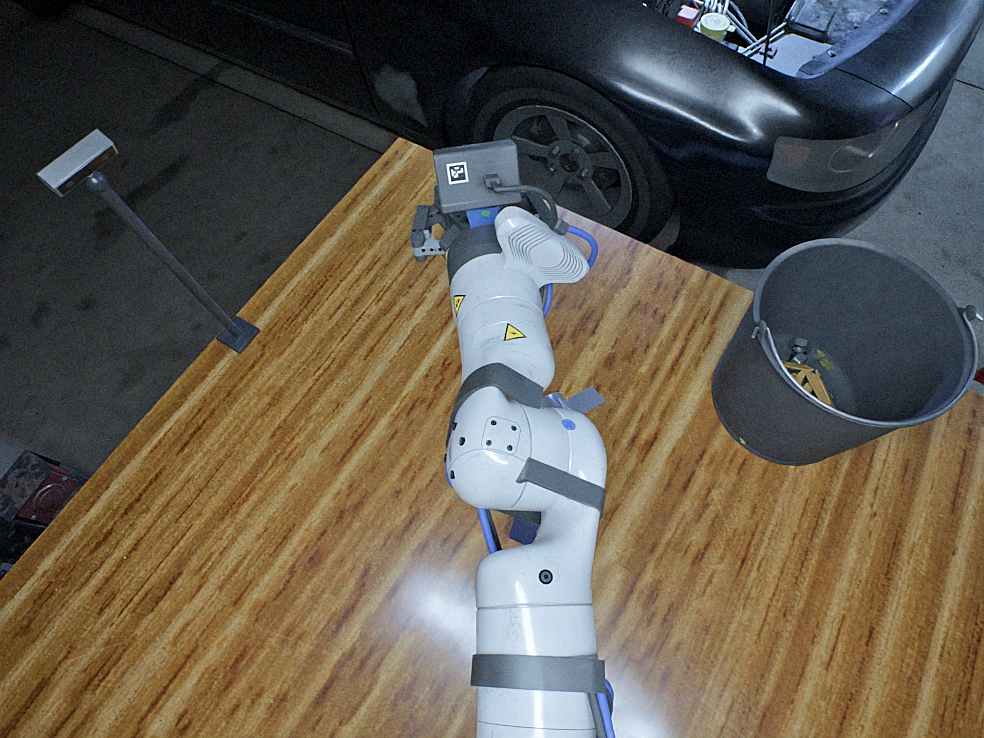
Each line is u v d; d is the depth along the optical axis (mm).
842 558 868
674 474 935
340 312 1090
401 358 1043
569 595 306
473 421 340
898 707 777
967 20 1341
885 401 879
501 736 278
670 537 890
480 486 330
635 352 1036
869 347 917
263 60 1985
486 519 378
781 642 819
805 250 812
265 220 2117
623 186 1625
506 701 283
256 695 806
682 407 986
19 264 2062
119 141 2334
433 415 992
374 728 785
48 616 858
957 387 707
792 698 787
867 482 919
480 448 330
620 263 1124
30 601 869
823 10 1382
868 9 1401
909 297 815
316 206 2140
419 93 1673
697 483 927
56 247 2092
